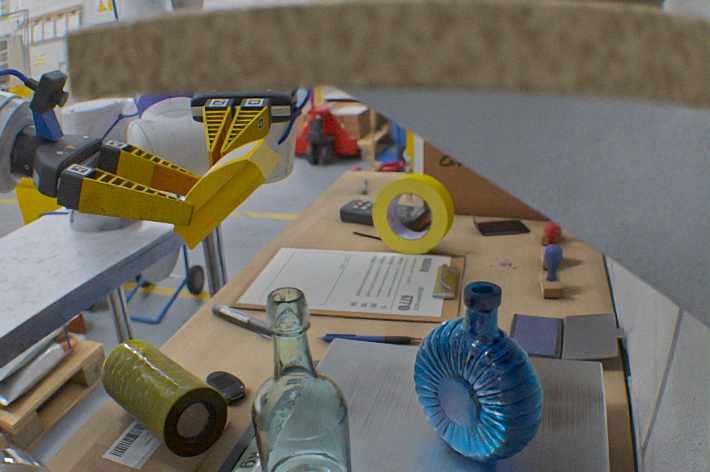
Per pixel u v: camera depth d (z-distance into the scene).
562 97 0.216
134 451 0.578
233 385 0.682
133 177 0.575
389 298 0.887
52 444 1.831
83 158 0.535
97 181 0.476
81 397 2.091
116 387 0.597
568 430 0.510
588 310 0.831
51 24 6.919
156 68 0.138
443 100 0.230
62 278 1.089
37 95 0.489
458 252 1.045
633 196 0.222
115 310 1.737
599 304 0.845
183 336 0.812
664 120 0.207
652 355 0.563
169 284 3.046
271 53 0.129
